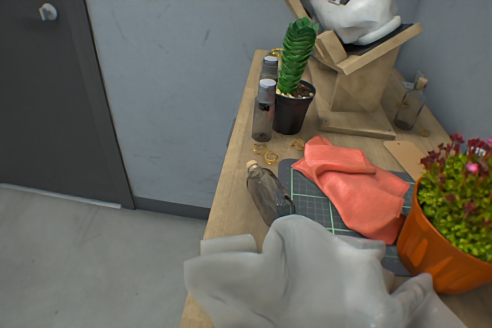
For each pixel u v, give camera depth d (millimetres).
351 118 519
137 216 1404
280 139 472
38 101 1092
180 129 1090
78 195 1453
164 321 1020
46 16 838
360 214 343
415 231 264
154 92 1001
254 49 864
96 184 1371
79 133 1173
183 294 1111
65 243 1241
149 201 1389
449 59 564
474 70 486
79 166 1306
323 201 364
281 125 471
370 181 383
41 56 962
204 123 1059
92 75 970
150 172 1259
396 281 282
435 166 264
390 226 310
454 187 222
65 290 1073
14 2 849
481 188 213
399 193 381
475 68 484
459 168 240
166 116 1060
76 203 1432
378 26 407
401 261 293
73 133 1178
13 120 1177
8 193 1443
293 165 411
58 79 1015
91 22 863
